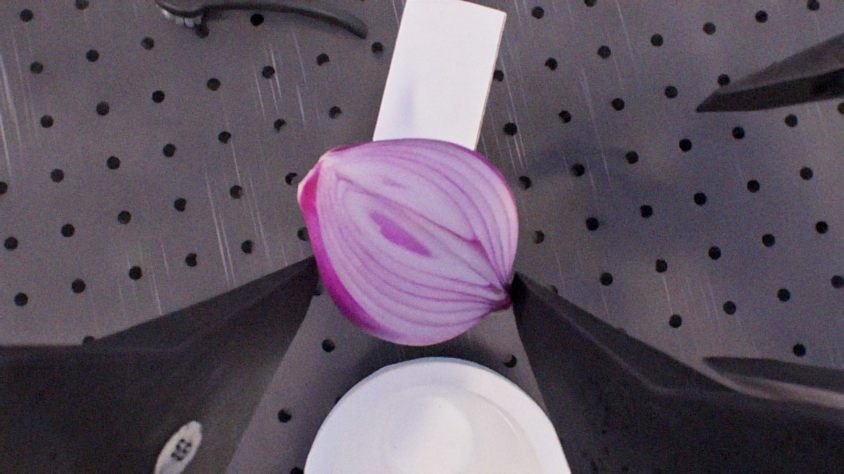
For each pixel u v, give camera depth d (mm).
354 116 265
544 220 263
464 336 258
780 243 264
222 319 61
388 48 268
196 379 56
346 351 257
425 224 98
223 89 265
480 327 259
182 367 52
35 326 255
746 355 260
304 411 255
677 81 269
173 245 259
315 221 85
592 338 65
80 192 260
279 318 81
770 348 260
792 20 272
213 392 60
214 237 260
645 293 261
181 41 266
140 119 263
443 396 238
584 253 262
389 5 269
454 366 189
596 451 64
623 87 268
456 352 258
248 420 74
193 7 240
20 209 259
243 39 267
